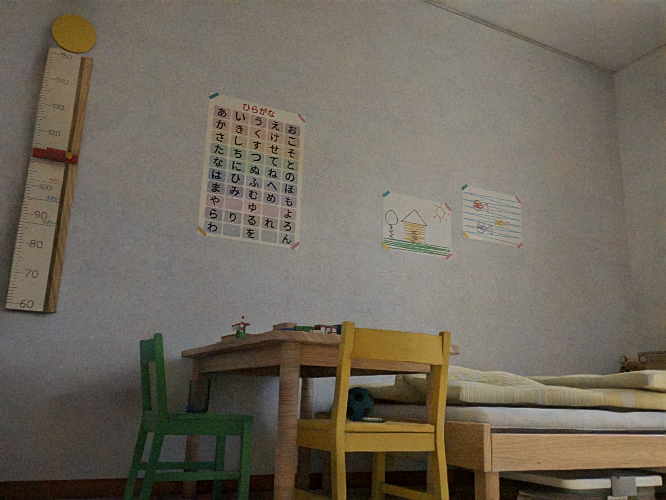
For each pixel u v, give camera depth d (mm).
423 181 2975
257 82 2656
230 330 2373
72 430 2049
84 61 2305
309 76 2789
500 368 2959
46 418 2021
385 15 3080
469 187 3105
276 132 2647
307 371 2362
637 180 3605
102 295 2181
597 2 3222
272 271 2506
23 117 2180
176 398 2227
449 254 2954
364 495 2286
